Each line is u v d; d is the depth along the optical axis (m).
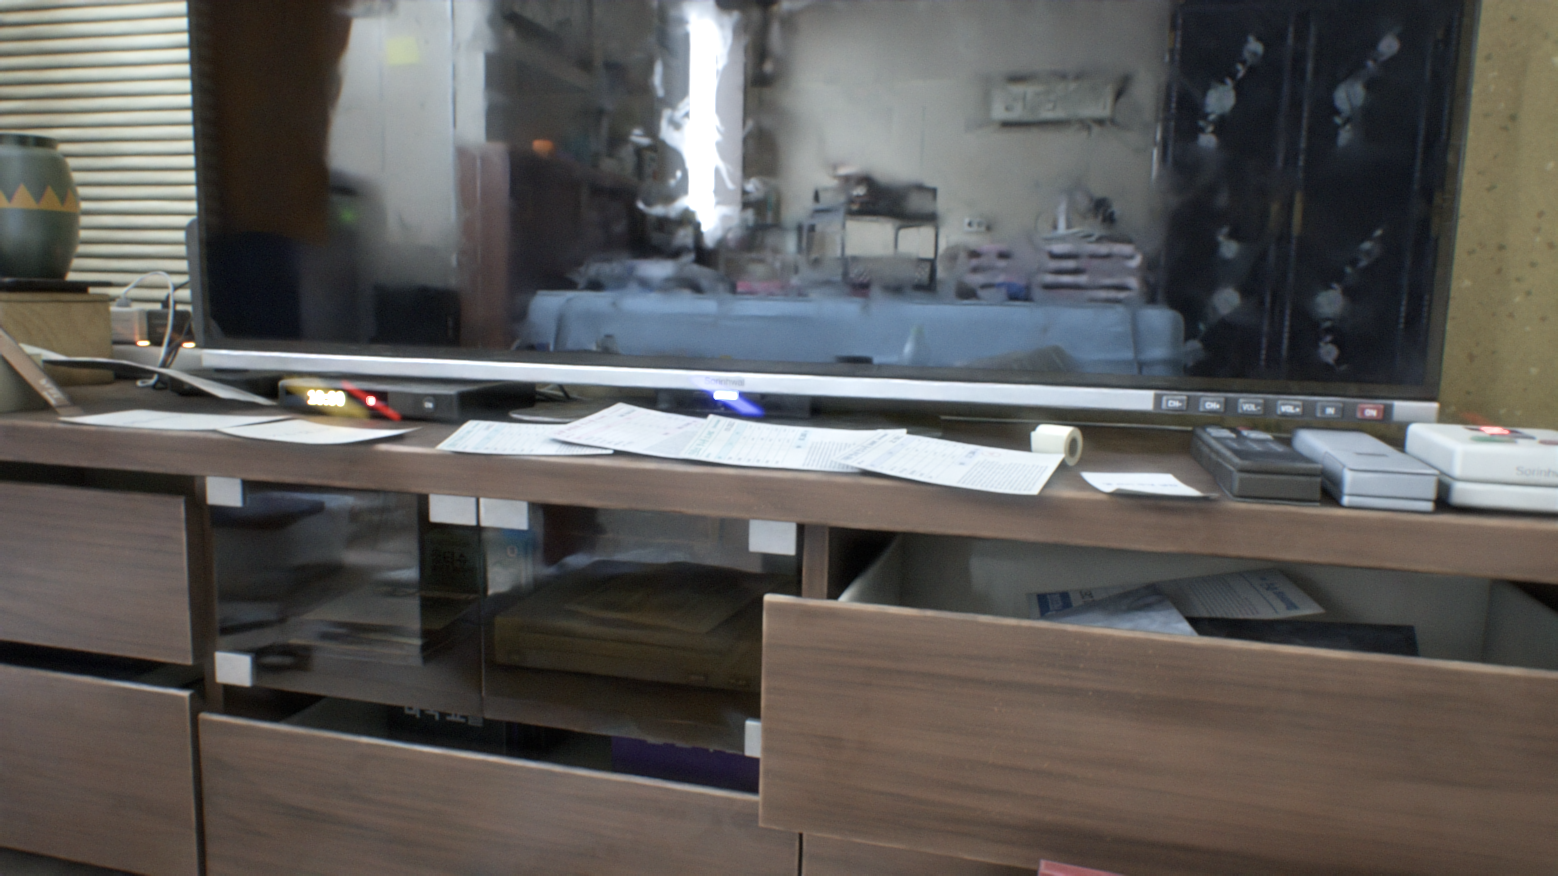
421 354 0.966
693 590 0.965
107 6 1.365
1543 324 0.957
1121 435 0.953
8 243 1.120
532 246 0.923
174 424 0.877
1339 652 0.547
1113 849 0.589
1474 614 0.839
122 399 1.057
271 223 0.990
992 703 0.596
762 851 0.776
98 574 0.907
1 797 0.962
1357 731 0.548
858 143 0.839
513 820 0.829
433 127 0.934
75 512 0.905
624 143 0.890
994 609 0.939
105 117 1.380
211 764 0.901
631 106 0.884
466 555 1.135
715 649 0.866
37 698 0.935
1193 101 0.772
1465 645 0.844
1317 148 0.755
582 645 0.893
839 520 0.706
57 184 1.138
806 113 0.847
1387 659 0.540
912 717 0.610
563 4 0.888
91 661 1.168
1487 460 0.615
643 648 0.880
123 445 0.855
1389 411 0.758
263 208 0.990
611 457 0.758
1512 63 0.938
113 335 1.288
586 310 0.918
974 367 0.837
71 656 1.182
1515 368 0.967
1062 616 0.763
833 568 0.776
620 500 0.746
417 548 1.178
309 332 0.994
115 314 1.285
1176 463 0.792
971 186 0.820
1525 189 0.947
